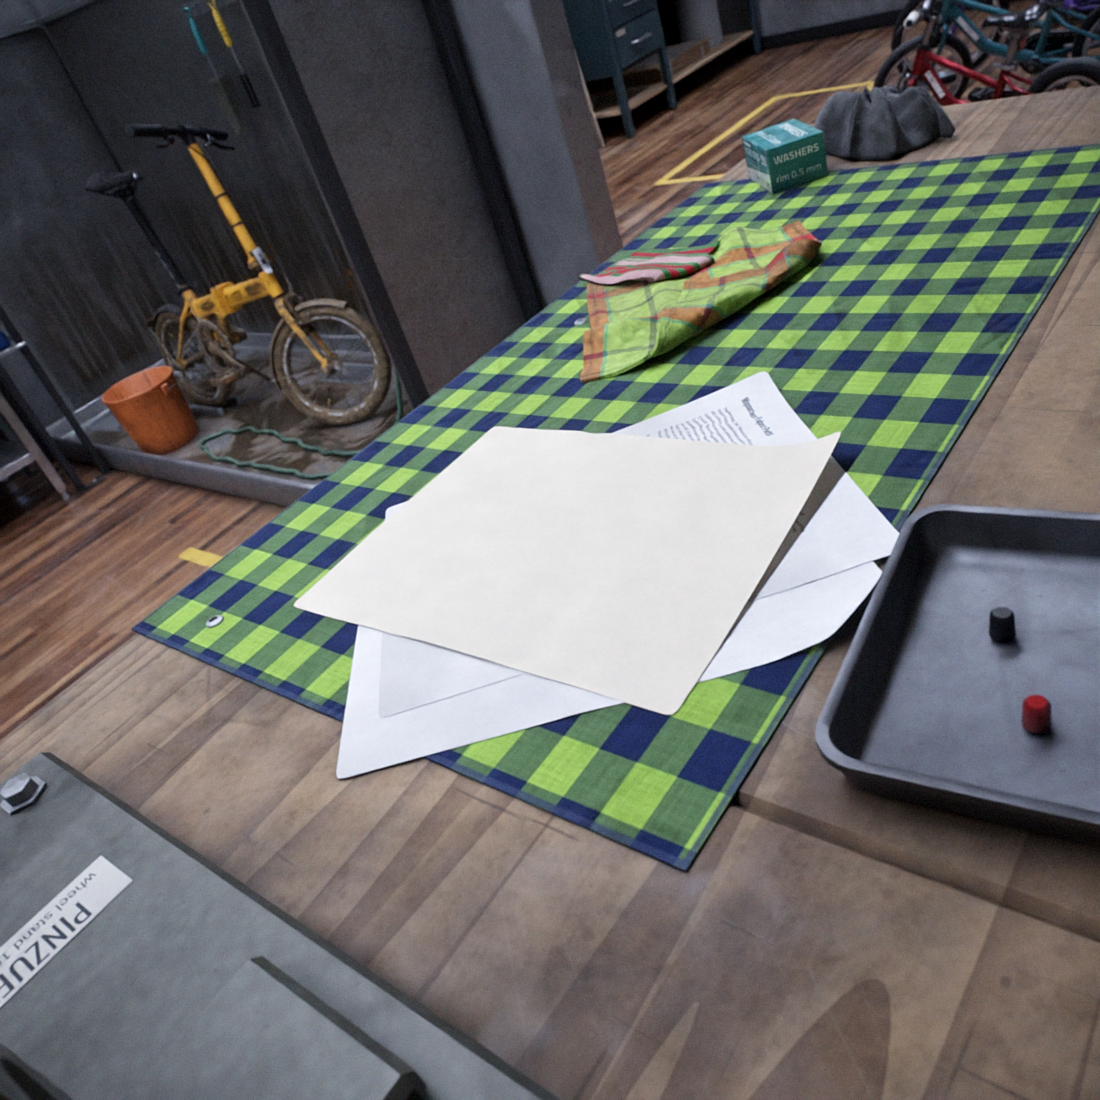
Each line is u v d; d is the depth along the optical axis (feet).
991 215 2.475
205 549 8.574
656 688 1.401
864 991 0.968
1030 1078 0.863
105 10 10.409
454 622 1.672
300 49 6.876
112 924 1.272
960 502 1.562
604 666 1.470
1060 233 2.268
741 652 1.414
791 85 16.840
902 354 2.012
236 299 9.676
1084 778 1.084
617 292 2.784
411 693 1.557
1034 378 1.799
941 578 1.419
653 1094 0.946
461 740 1.434
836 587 1.463
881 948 0.999
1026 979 0.932
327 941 1.163
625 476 1.914
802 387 2.021
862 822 1.128
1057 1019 0.896
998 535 1.404
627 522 1.779
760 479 1.768
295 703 1.640
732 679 1.377
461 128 8.201
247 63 9.597
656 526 1.738
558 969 1.087
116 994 1.174
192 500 9.560
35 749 1.755
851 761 1.105
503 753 1.389
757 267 2.626
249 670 1.755
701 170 14.039
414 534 1.977
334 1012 1.010
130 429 10.320
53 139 11.612
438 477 2.165
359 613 1.795
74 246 12.003
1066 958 0.938
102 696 1.837
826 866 1.095
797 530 1.614
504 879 1.211
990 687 1.228
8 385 9.882
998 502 1.534
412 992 1.117
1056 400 1.720
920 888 1.040
